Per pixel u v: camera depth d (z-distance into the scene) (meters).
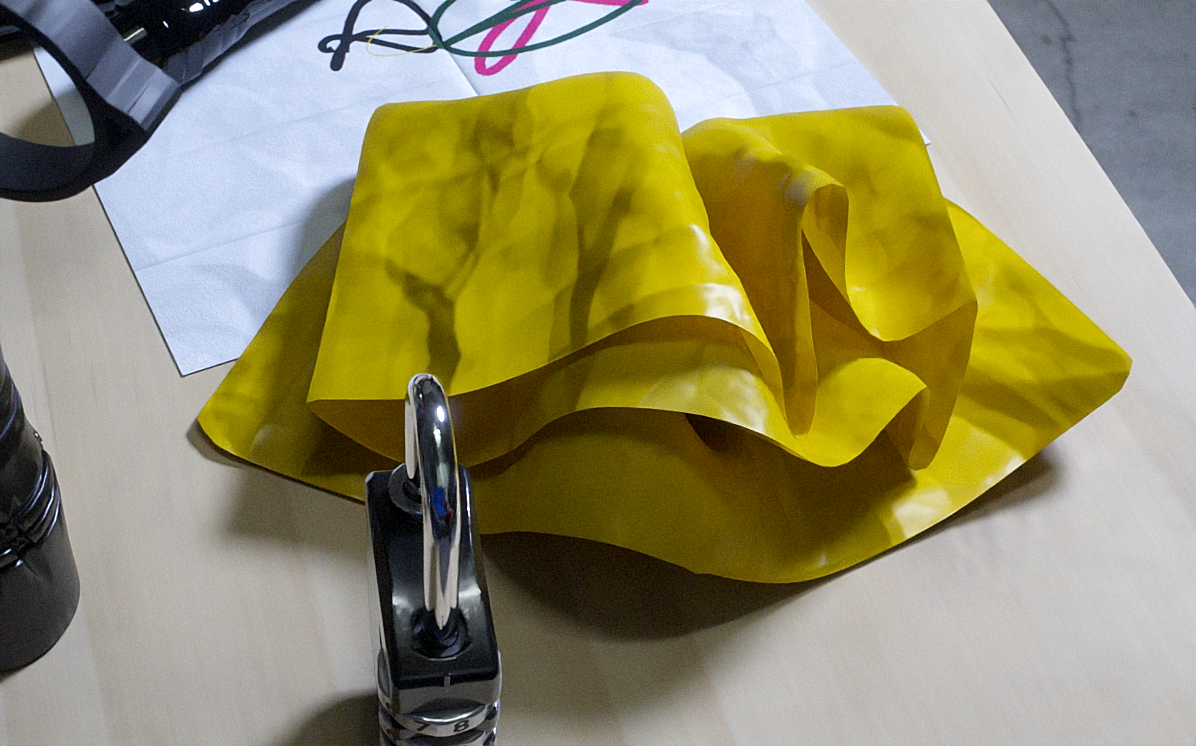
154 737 0.344
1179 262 1.769
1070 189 0.456
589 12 0.486
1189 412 0.412
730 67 0.476
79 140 0.444
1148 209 1.813
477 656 0.299
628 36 0.481
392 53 0.471
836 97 0.471
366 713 0.350
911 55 0.485
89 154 0.269
